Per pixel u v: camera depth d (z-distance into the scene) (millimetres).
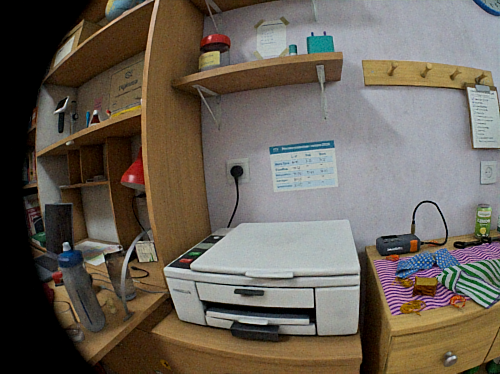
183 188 708
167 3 528
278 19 769
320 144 808
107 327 349
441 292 457
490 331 362
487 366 499
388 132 779
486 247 616
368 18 732
